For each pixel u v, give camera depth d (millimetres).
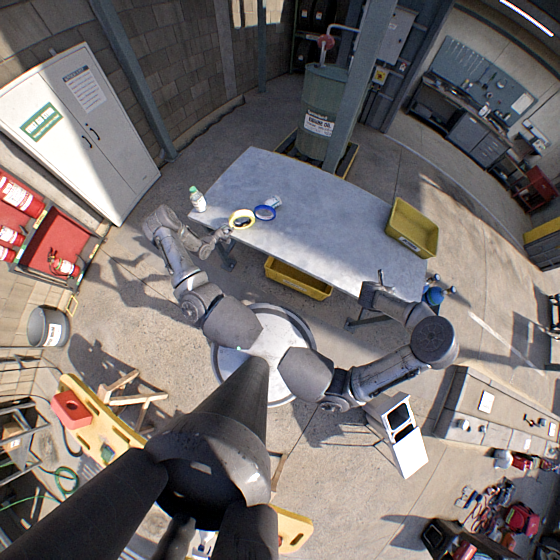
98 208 1229
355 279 810
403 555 788
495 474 1036
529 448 965
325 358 393
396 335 1500
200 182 1774
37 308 998
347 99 706
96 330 1326
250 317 388
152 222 387
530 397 1327
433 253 802
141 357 1321
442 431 1159
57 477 768
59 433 951
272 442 1231
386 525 950
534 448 956
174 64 1121
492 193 2331
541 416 1112
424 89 2209
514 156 2018
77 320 1321
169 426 58
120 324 1370
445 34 1125
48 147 554
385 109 1908
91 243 1478
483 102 1670
